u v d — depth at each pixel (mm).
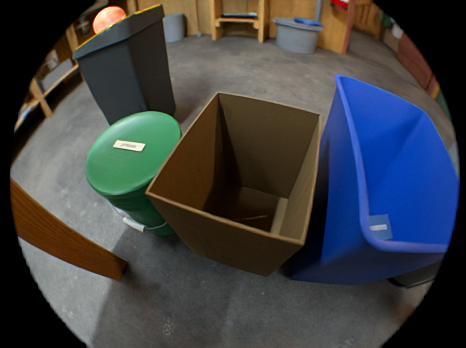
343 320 370
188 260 494
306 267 327
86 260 320
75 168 686
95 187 309
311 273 321
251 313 411
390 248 132
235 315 409
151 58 515
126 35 345
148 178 317
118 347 321
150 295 432
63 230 257
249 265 388
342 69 1166
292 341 356
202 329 385
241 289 449
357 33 2426
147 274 466
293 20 1223
